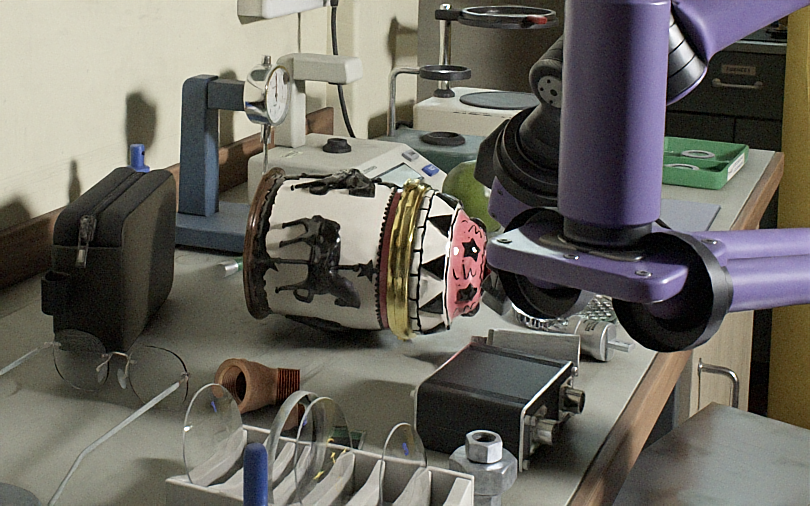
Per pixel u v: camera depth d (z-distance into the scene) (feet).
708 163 5.178
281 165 4.438
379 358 3.184
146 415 2.841
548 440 2.591
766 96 9.203
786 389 7.357
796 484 3.083
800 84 7.083
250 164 4.493
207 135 4.112
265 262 3.180
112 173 3.515
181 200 4.175
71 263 3.088
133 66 4.282
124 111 4.252
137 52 4.297
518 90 11.565
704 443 3.300
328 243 3.119
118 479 2.543
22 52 3.749
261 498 1.703
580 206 1.334
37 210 3.868
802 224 7.167
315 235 3.135
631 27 1.290
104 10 4.107
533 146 2.476
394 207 3.175
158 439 2.722
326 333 3.353
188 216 4.153
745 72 9.240
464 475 2.362
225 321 3.435
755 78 9.220
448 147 4.947
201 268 3.889
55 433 2.747
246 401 2.789
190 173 4.147
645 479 3.102
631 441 2.808
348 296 3.114
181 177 4.163
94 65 4.080
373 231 3.131
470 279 3.127
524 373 2.755
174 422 2.806
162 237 3.433
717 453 3.244
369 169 4.388
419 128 5.508
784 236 1.748
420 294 3.093
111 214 3.117
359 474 2.456
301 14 5.403
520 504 2.456
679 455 3.231
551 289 1.468
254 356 3.190
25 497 2.185
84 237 3.066
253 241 3.199
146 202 3.302
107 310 3.095
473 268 3.130
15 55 3.721
